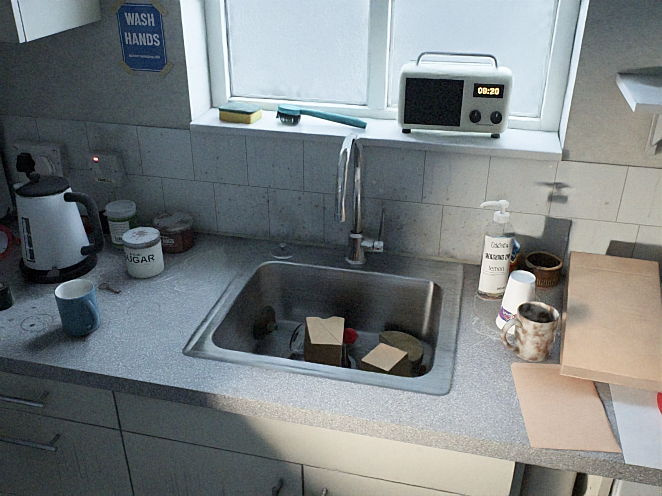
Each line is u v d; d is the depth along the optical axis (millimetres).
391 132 1570
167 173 1733
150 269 1565
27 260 1542
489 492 1213
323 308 1666
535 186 1513
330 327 1496
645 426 1131
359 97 1688
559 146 1485
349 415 1156
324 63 1668
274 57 1692
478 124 1511
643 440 1101
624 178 1457
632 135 1418
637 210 1483
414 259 1648
